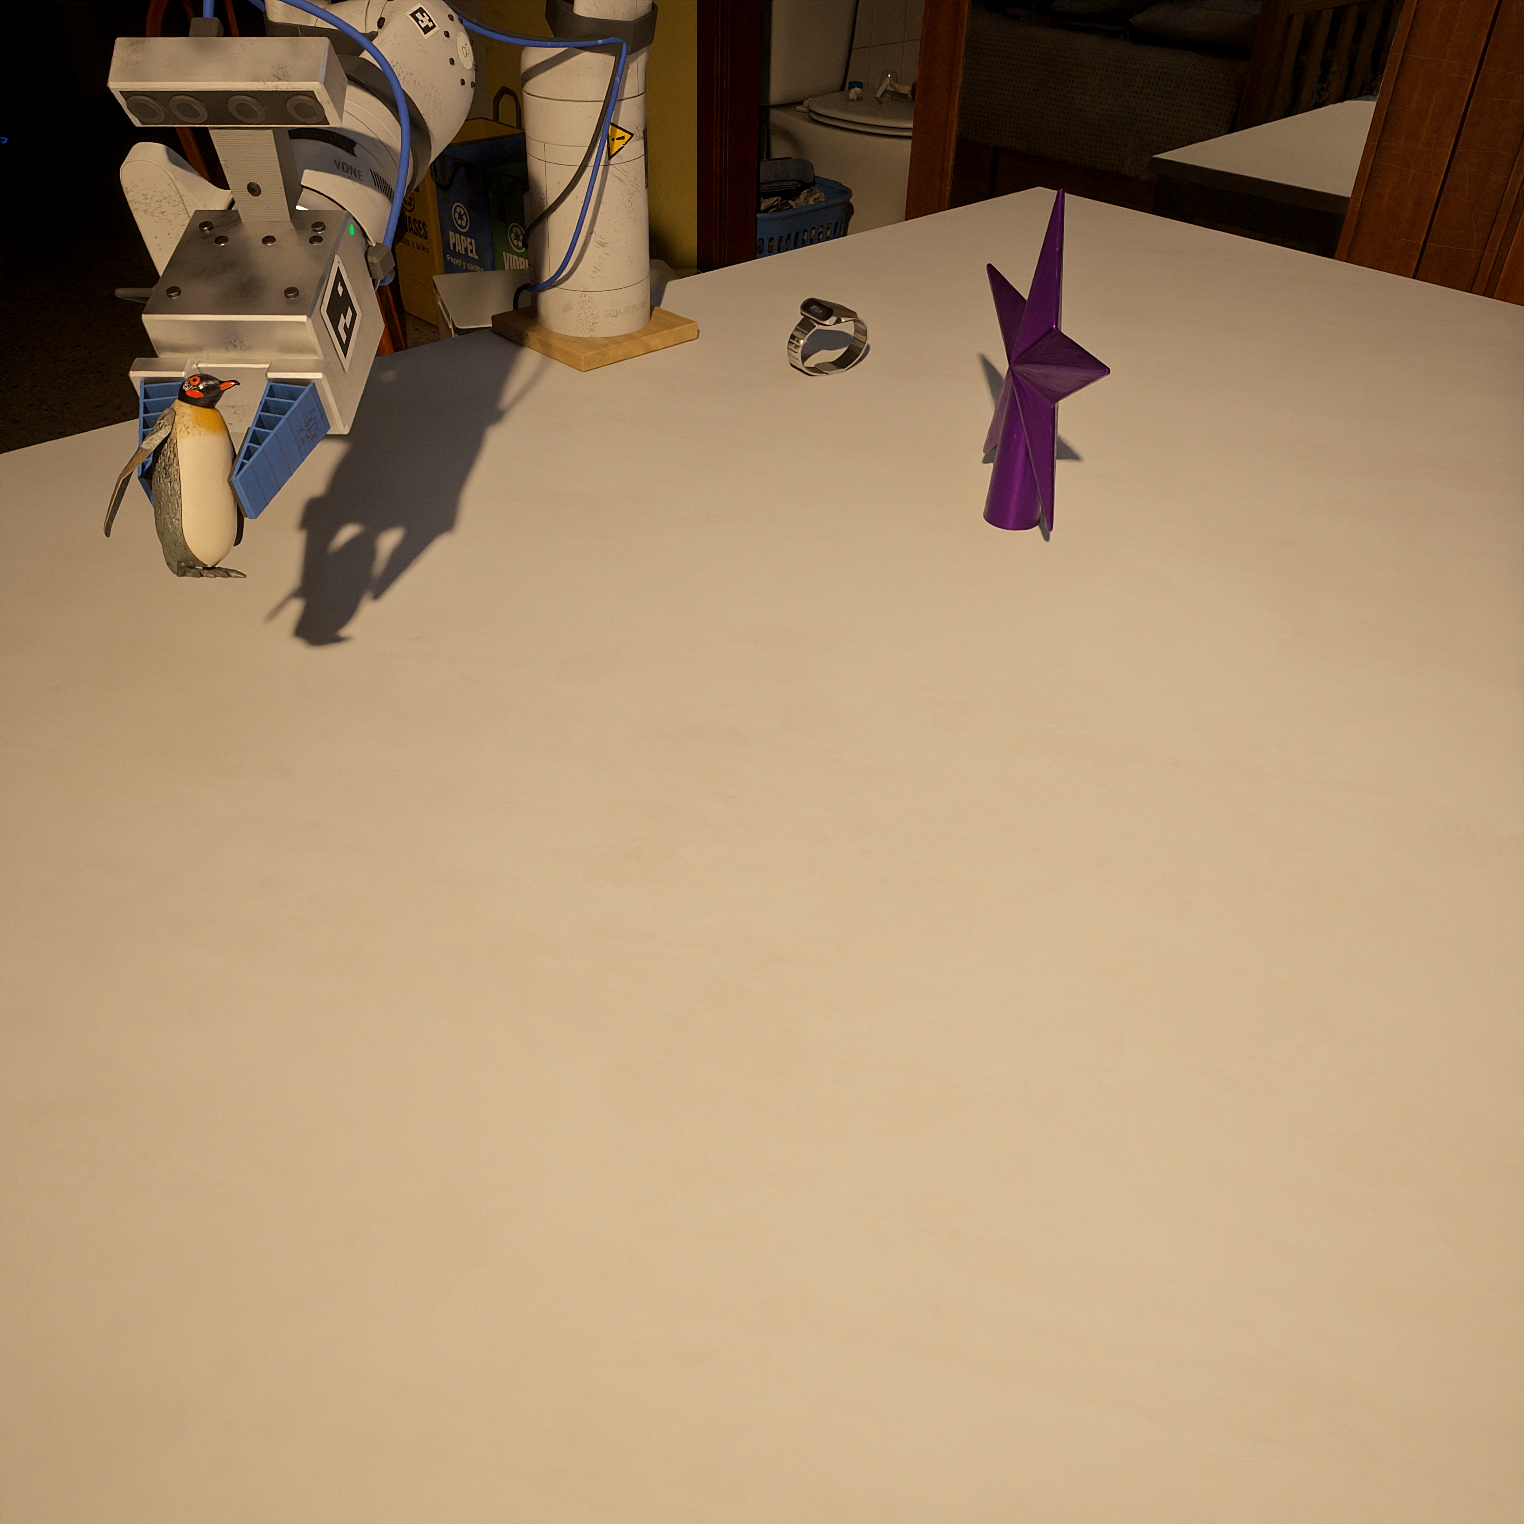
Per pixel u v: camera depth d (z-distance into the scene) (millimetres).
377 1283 422
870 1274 430
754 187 2963
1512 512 899
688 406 1004
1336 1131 481
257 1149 461
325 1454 380
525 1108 479
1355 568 828
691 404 1008
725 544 829
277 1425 386
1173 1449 388
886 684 707
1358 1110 489
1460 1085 500
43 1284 419
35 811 603
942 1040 510
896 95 3534
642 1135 471
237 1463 377
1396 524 879
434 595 768
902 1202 452
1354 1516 374
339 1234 436
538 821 608
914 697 698
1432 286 1303
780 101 3607
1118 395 1048
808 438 963
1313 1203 457
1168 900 578
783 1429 389
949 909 569
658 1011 518
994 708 692
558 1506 370
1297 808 632
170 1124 469
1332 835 617
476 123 3295
